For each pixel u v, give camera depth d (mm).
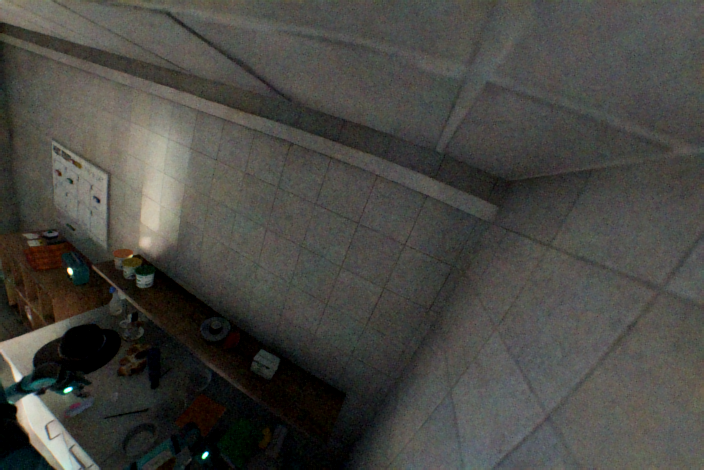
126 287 1055
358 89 433
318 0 211
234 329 1117
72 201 1479
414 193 770
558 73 179
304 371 1050
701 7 93
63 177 1467
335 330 965
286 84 583
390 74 319
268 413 1167
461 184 720
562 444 205
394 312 869
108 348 1083
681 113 155
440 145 638
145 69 1042
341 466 1073
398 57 271
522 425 262
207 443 784
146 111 1088
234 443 889
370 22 218
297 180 890
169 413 974
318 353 1018
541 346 294
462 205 702
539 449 225
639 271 208
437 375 576
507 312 411
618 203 264
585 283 268
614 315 215
